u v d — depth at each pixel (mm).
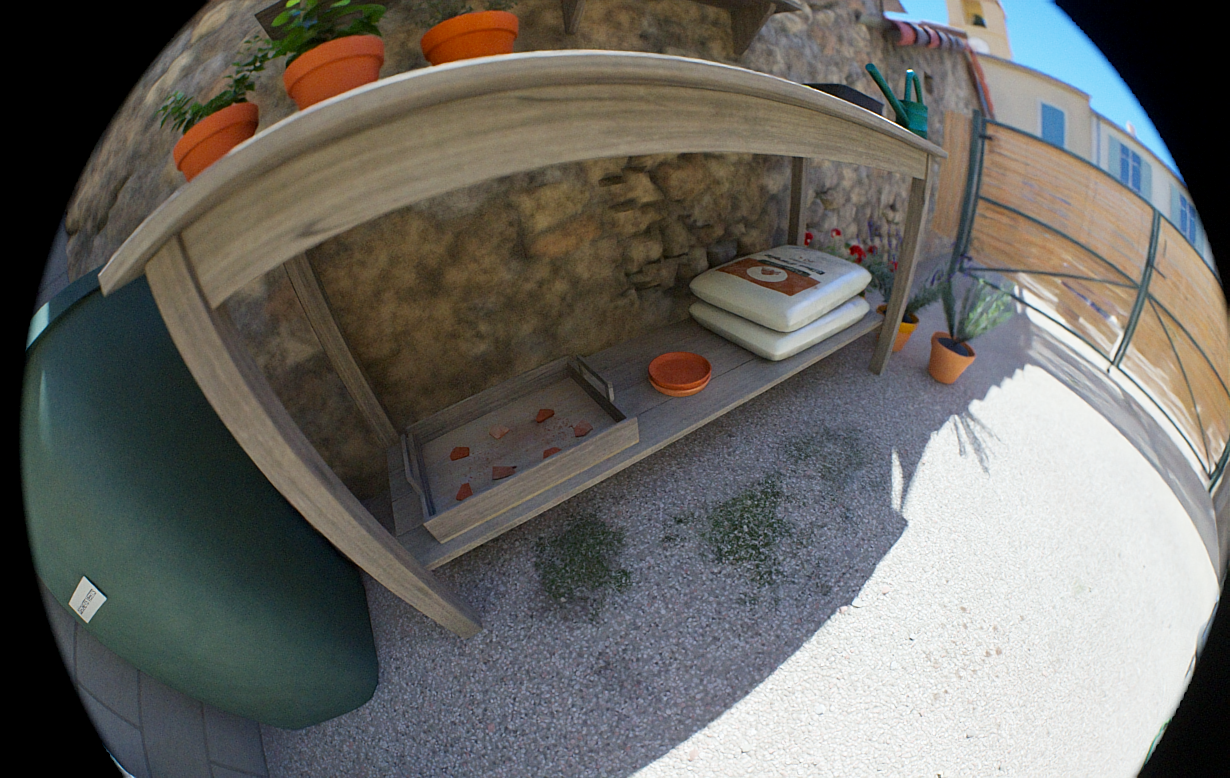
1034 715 309
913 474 863
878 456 928
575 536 852
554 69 210
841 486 869
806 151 449
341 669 484
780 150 426
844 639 597
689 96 317
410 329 814
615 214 940
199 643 222
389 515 941
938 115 1405
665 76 258
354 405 822
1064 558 536
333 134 168
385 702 552
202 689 235
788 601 680
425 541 609
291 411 714
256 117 146
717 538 811
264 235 185
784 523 819
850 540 756
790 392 1174
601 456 709
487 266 839
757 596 699
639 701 570
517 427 811
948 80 1220
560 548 834
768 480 919
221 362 203
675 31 626
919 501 796
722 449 1017
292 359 658
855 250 1141
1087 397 973
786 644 614
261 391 259
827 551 748
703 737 507
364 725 504
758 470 947
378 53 171
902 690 487
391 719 526
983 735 346
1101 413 876
